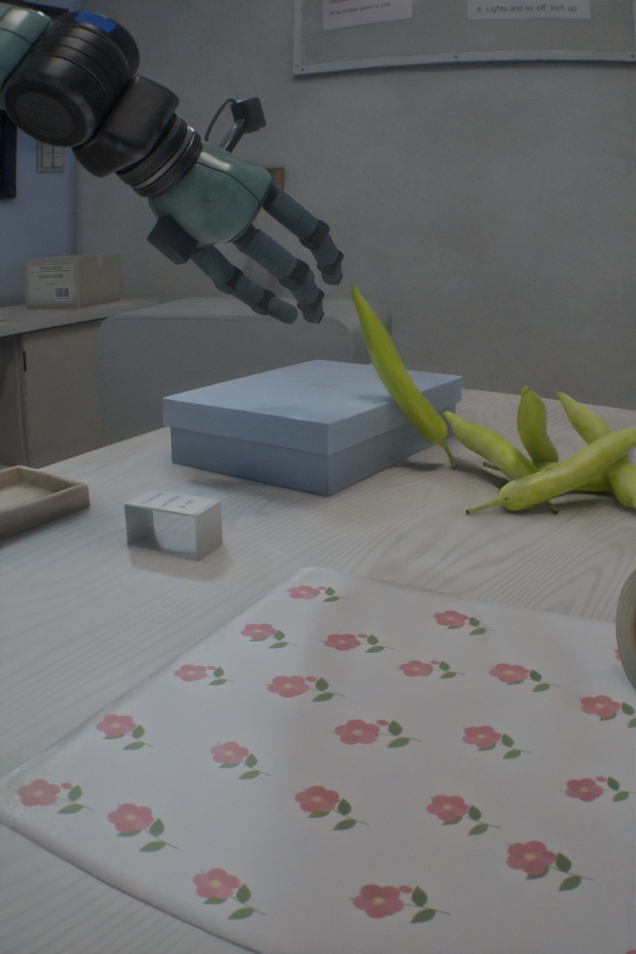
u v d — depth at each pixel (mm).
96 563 545
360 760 342
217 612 480
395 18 1756
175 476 738
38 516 609
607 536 597
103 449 824
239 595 503
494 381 1900
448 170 1820
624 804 302
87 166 504
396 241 1934
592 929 236
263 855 281
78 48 434
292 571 540
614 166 1626
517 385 1874
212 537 568
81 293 2103
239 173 523
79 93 435
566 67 1612
